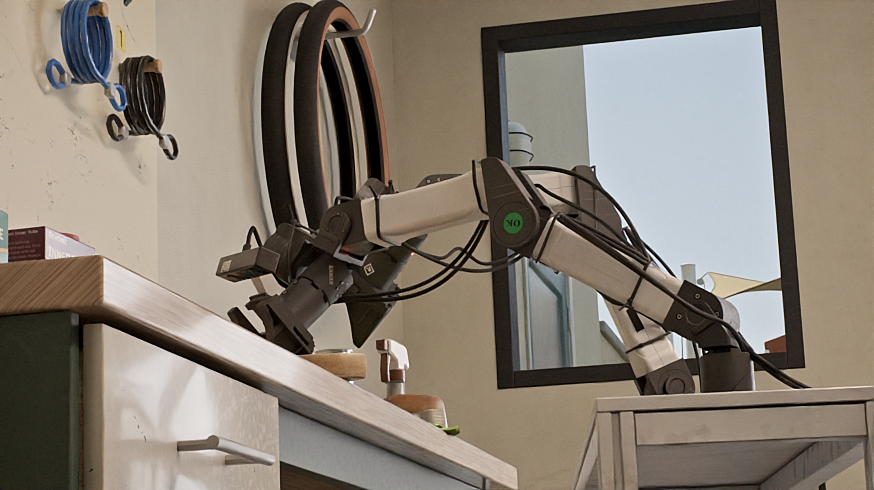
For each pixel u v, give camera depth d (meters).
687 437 2.115
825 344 5.017
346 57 4.911
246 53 4.072
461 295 5.257
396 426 2.415
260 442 1.905
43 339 1.516
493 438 5.160
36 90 2.931
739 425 2.115
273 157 4.035
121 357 1.563
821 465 2.442
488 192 2.444
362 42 4.495
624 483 2.106
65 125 3.030
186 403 1.705
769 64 5.189
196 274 3.641
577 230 2.364
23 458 1.500
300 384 2.015
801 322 5.036
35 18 2.950
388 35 5.402
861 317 5.010
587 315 8.209
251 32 4.120
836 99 5.137
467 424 5.183
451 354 5.230
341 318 4.647
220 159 3.841
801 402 2.115
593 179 2.930
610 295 2.385
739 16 5.245
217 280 3.759
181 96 3.643
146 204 3.353
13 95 2.847
